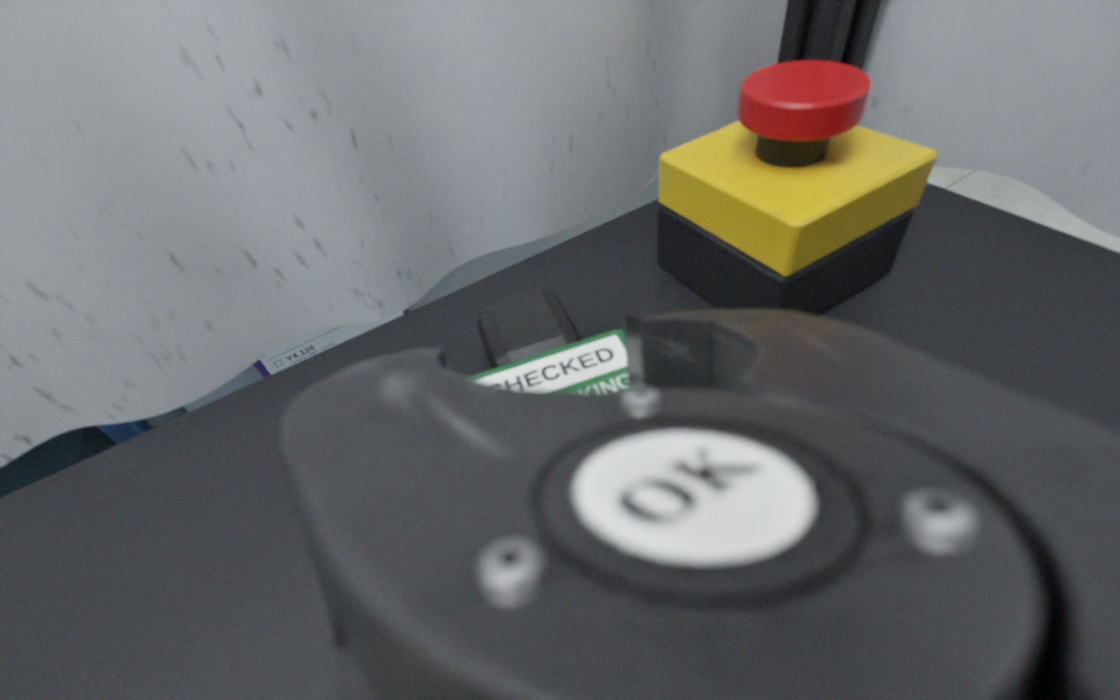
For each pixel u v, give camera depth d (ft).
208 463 0.647
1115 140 0.678
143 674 0.482
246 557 0.550
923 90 0.821
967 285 0.680
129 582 0.549
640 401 0.184
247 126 0.592
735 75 0.945
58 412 0.700
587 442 0.169
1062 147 0.749
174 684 0.472
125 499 0.626
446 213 0.806
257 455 0.645
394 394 0.232
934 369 0.195
